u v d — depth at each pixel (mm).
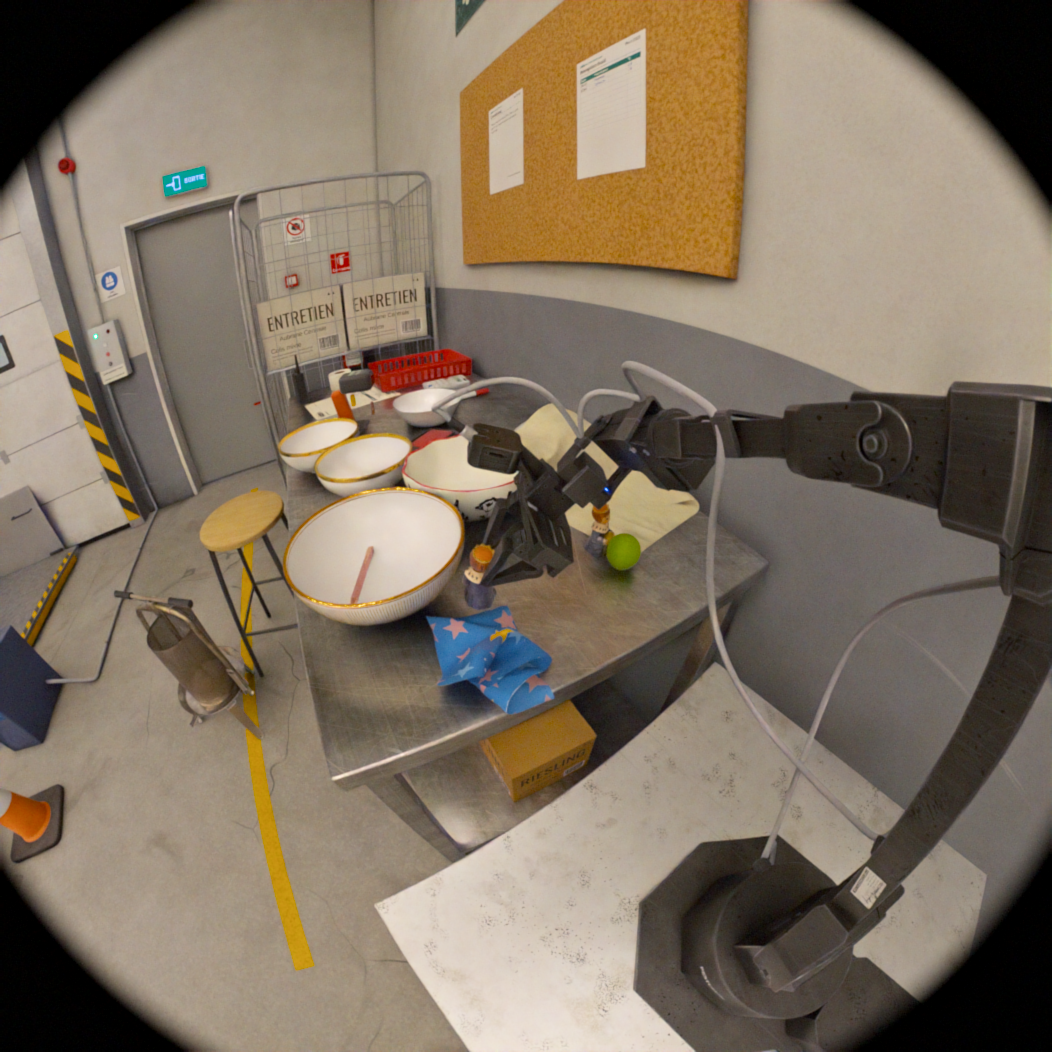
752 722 398
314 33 1172
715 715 413
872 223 289
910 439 83
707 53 302
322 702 415
